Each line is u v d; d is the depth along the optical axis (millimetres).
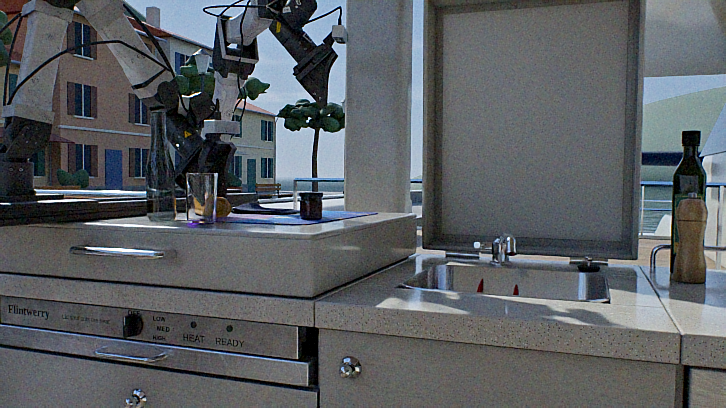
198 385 1013
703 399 760
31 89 1075
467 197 1524
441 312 852
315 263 929
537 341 808
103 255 1002
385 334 882
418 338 882
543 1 1432
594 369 802
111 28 1161
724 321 813
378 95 1664
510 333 820
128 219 1169
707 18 3941
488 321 829
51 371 1121
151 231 1020
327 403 934
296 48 1305
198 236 988
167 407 1036
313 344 1196
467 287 1296
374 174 1676
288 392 956
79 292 1068
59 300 1085
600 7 1390
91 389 1090
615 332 775
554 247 1444
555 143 1444
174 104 1233
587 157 1422
